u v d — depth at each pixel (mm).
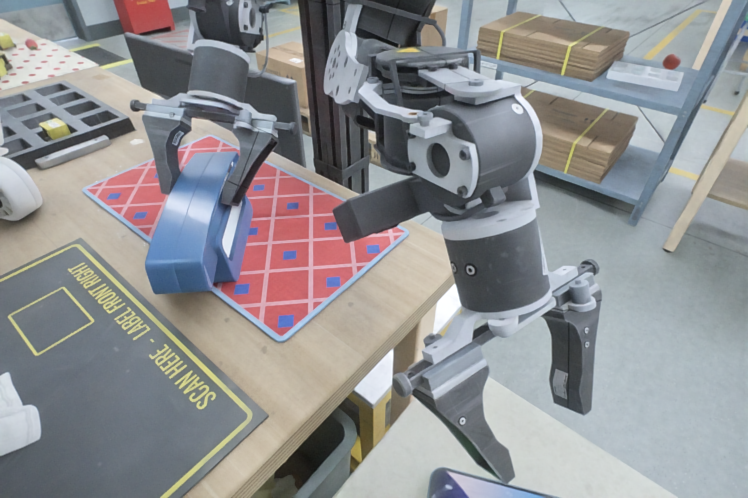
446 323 843
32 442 328
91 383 365
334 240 505
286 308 427
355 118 354
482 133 224
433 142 242
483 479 351
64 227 526
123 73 3167
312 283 453
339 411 745
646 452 1122
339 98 380
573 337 302
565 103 2131
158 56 1723
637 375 1292
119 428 336
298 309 426
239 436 332
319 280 456
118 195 573
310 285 451
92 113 716
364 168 679
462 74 259
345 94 366
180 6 4185
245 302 433
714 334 1406
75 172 622
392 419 707
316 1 511
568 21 1951
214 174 470
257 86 1478
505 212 256
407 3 399
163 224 407
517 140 236
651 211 1908
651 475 1079
